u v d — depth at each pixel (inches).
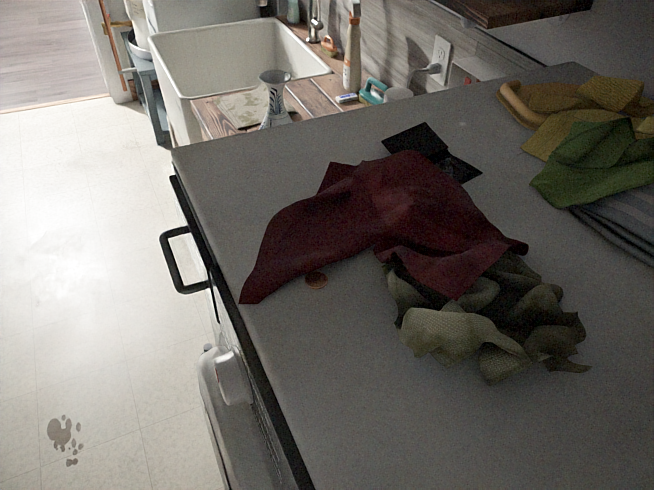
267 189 26.53
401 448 16.52
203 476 66.77
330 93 67.21
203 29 85.18
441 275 19.27
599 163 27.37
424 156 25.90
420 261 20.19
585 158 28.04
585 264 22.71
